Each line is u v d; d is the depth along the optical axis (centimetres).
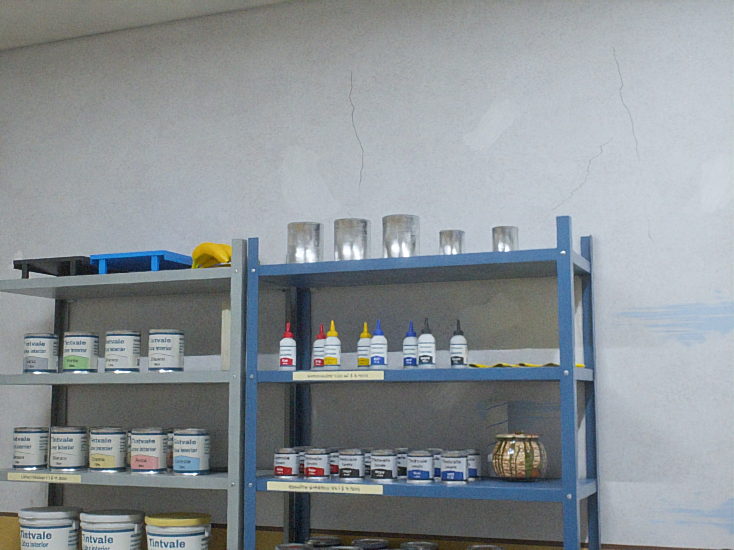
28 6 331.5
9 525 347.3
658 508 267.0
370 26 316.1
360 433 301.7
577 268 265.9
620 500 270.9
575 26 290.8
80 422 340.9
